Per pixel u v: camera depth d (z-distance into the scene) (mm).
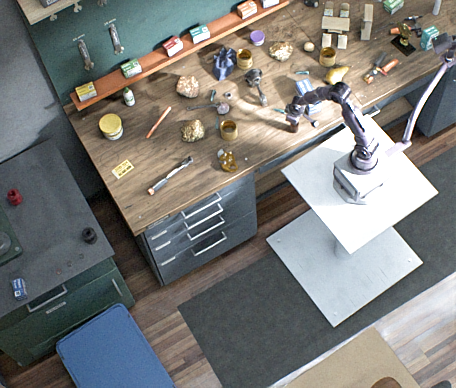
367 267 4041
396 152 3197
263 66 3571
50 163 3533
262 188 4109
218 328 3962
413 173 3344
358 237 3230
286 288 4033
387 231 4122
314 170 3381
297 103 3109
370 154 3032
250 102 3489
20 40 2996
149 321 4006
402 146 3208
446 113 4131
